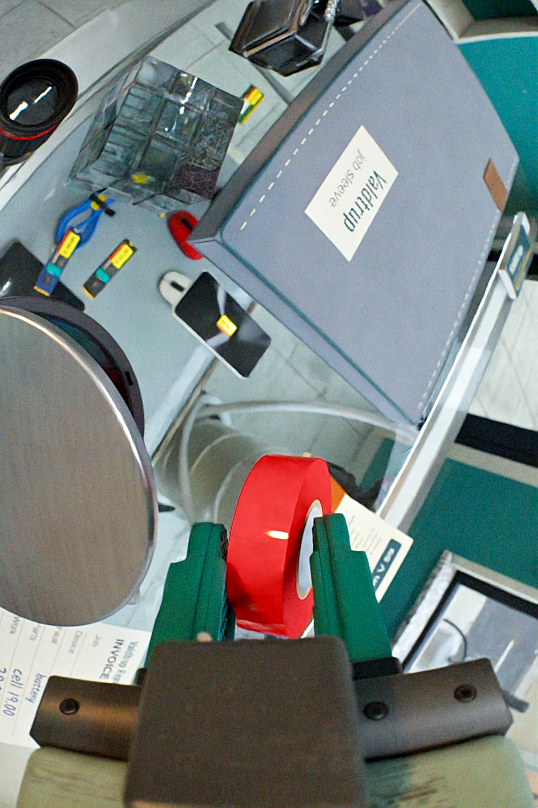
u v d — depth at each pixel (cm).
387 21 28.6
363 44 27.8
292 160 26.5
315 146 27.3
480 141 39.5
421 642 145.7
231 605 15.0
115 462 15.0
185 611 11.8
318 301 30.3
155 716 5.5
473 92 37.7
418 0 30.3
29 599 17.2
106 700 7.9
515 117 155.8
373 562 45.7
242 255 26.0
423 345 38.6
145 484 15.1
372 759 6.6
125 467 15.0
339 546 14.2
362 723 7.3
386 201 32.4
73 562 16.3
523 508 140.0
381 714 7.4
